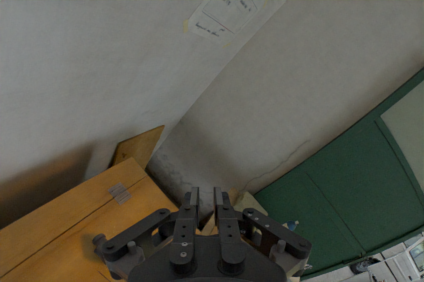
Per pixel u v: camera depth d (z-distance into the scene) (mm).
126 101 666
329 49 875
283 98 1081
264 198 1331
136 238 109
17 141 362
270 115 1150
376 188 979
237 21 739
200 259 96
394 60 743
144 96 740
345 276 3102
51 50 280
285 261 101
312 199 1186
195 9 501
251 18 797
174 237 105
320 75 947
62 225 430
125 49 446
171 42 569
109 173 629
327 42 865
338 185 1081
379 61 782
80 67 376
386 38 721
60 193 774
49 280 330
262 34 988
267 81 1082
